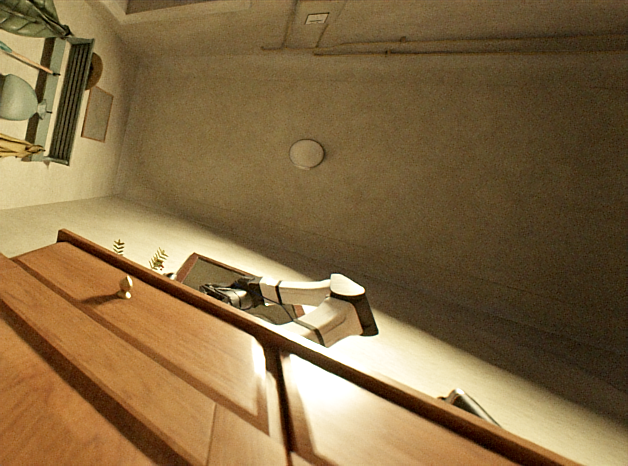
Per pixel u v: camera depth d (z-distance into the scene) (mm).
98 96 2387
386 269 1753
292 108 2232
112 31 2404
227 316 351
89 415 185
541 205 1391
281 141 2262
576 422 637
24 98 1487
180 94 2868
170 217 2446
